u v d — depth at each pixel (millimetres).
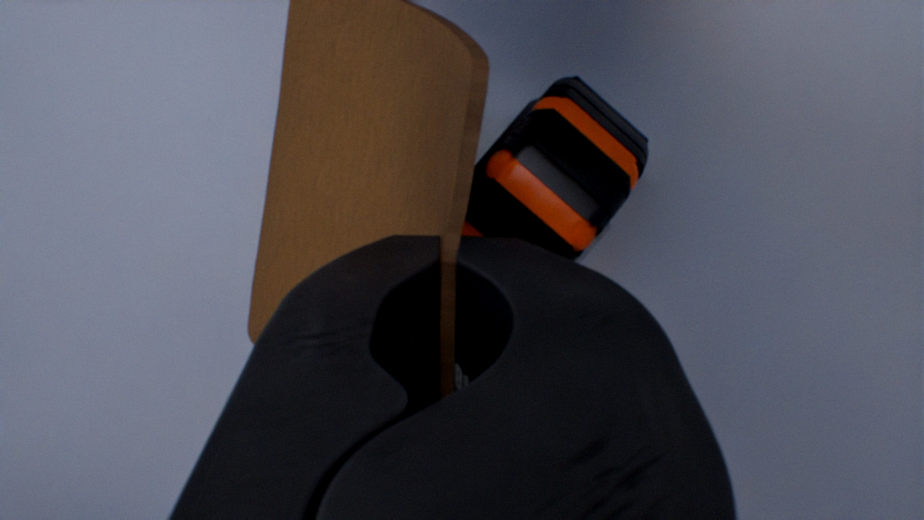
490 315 130
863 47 302
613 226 311
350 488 77
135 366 317
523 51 302
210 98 304
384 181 213
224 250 311
